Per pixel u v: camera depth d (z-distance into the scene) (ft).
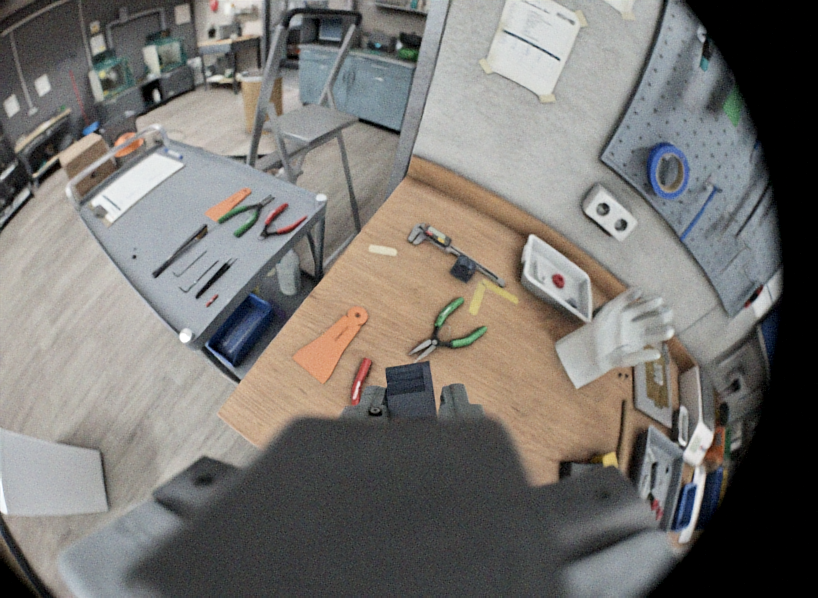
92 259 4.780
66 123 6.340
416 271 1.610
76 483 1.741
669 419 0.888
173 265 1.669
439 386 1.219
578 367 1.185
